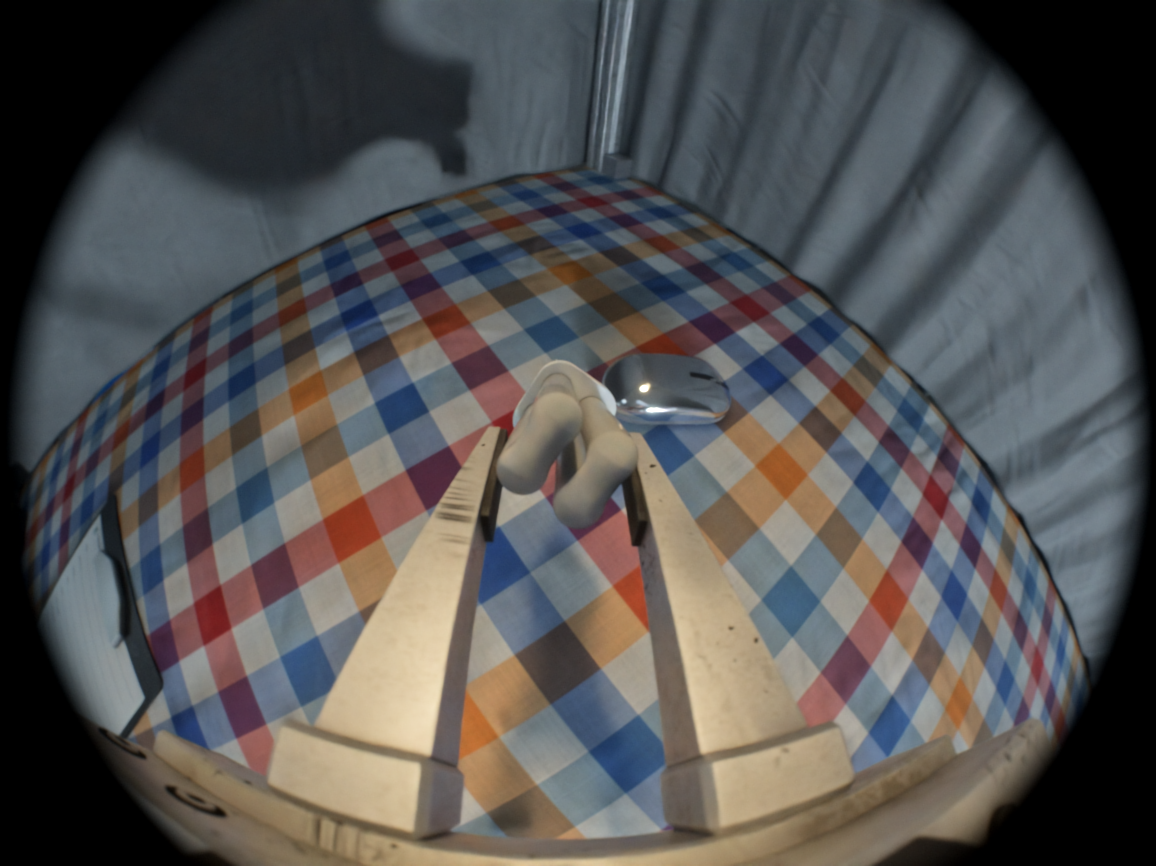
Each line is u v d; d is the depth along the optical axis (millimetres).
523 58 349
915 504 253
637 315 338
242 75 164
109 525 169
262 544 199
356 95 278
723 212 459
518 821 134
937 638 188
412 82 300
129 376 264
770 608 207
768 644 195
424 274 356
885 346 356
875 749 149
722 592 60
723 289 377
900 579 217
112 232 161
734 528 235
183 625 154
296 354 290
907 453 282
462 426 262
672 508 78
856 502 251
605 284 360
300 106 244
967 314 247
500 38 309
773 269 419
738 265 411
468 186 478
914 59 136
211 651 152
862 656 187
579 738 164
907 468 272
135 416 236
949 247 234
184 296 297
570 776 152
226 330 306
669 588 61
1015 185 131
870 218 300
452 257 374
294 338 301
